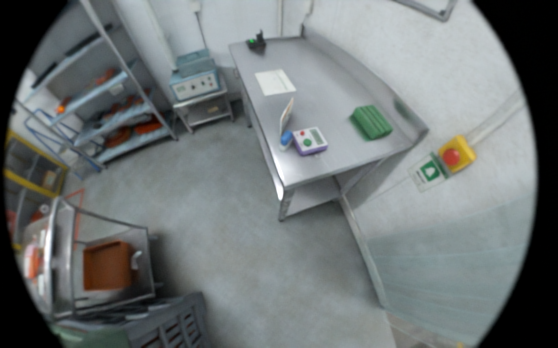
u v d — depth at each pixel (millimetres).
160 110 1678
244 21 1147
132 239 987
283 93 627
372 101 615
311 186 1167
